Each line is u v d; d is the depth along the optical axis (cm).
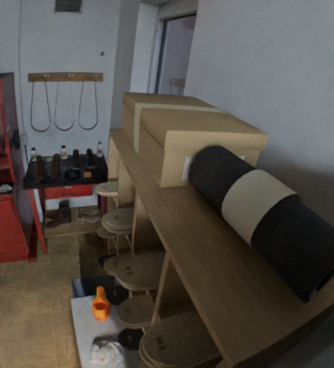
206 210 35.1
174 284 31.7
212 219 33.4
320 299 22.6
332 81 31.7
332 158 34.1
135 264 40.2
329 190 35.1
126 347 52.3
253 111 50.7
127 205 57.3
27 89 177.1
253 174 28.5
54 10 149.5
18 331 144.0
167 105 47.9
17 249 186.0
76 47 174.8
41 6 143.7
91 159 210.9
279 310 21.2
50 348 140.3
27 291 176.5
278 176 46.0
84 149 229.7
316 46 32.8
